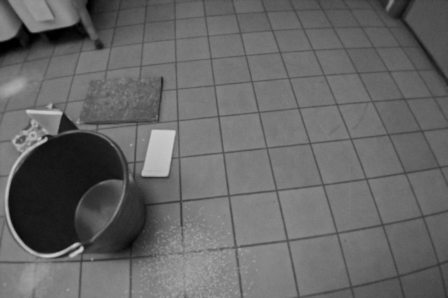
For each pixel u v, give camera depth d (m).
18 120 0.934
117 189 0.763
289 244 0.697
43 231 0.563
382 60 1.034
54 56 1.105
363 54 1.052
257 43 1.093
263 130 0.878
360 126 0.876
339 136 0.858
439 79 0.982
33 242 0.488
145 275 0.667
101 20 1.219
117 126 0.903
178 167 0.819
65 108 0.952
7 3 0.953
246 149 0.844
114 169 0.721
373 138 0.851
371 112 0.904
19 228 0.489
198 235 0.716
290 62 1.032
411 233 0.692
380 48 1.072
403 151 0.823
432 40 0.996
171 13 1.219
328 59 1.038
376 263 0.660
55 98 0.980
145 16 1.216
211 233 0.718
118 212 0.482
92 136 0.580
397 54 1.054
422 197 0.743
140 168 0.821
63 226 0.657
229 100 0.945
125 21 1.204
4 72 1.076
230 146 0.851
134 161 0.834
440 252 0.658
